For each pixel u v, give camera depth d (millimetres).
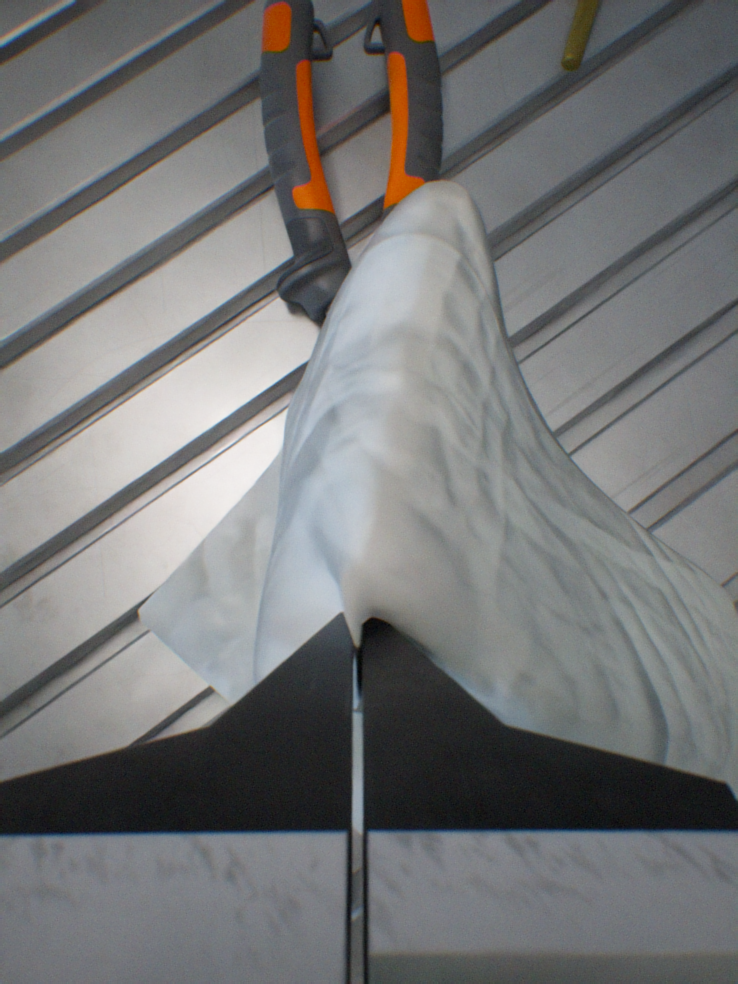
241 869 63
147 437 273
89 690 255
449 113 297
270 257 287
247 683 248
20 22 313
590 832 67
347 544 116
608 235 284
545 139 294
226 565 257
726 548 258
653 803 73
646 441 267
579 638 146
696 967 58
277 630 135
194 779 76
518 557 139
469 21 306
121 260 289
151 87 304
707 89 302
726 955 58
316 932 58
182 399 276
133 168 305
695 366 272
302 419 166
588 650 147
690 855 65
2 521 269
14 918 59
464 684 135
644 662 168
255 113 300
